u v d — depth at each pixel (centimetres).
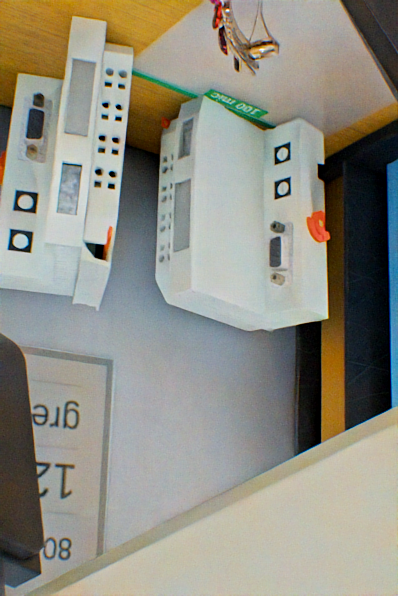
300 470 5.7
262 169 42.8
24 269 37.1
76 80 34.4
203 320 46.6
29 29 36.4
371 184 45.4
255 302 40.3
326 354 45.0
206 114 40.1
